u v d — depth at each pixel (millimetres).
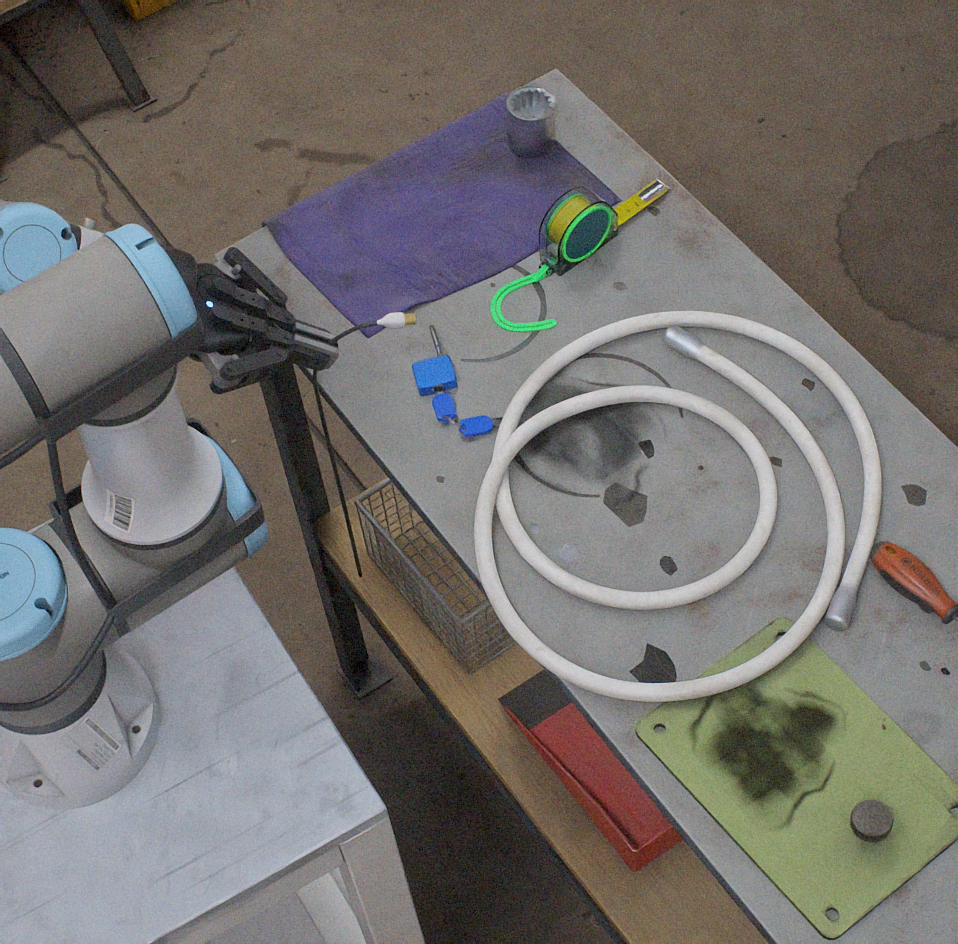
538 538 1370
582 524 1374
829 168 2533
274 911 1668
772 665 1280
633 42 2703
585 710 1290
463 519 1385
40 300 993
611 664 1307
